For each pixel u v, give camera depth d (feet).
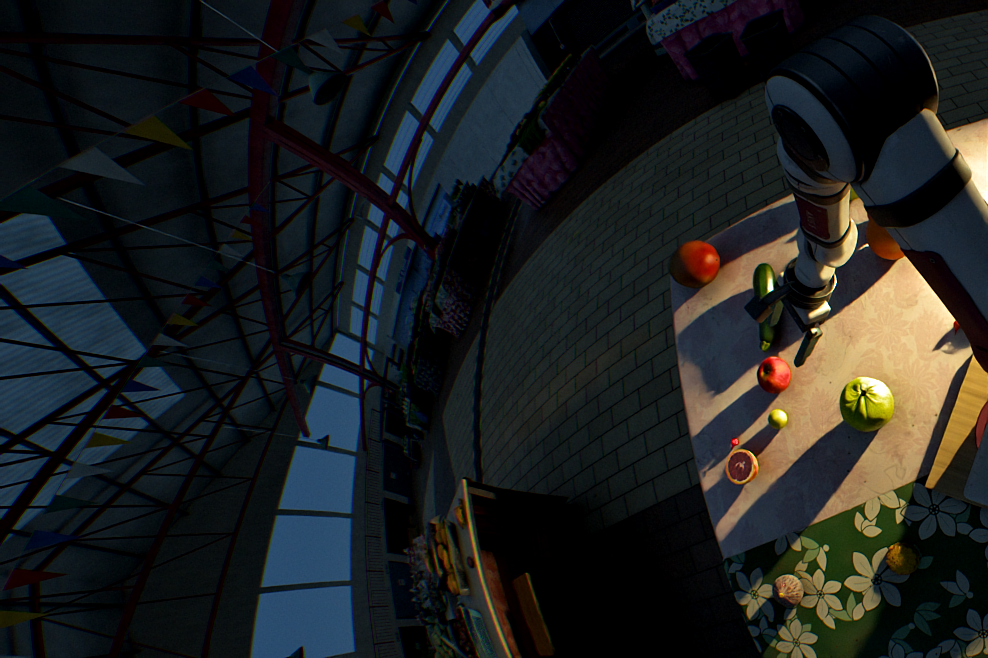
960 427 2.158
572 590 3.439
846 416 1.942
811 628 1.867
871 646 1.841
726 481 2.137
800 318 1.609
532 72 7.138
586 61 6.539
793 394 2.302
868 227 2.319
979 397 2.206
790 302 1.533
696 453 2.190
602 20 9.677
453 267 5.191
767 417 2.260
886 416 2.026
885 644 1.846
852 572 1.976
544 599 2.768
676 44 6.365
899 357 2.359
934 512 2.078
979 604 1.918
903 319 2.434
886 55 0.436
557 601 3.058
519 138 4.393
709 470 2.157
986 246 0.689
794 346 2.399
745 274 2.585
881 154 0.515
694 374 2.358
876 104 0.458
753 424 2.247
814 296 1.501
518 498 3.060
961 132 2.949
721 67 6.400
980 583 1.952
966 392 2.217
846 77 0.420
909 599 1.930
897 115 0.494
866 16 0.435
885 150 0.512
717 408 2.281
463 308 5.606
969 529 2.047
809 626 1.871
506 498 2.753
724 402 2.293
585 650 3.033
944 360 2.347
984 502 1.470
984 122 2.985
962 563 1.989
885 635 1.863
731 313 2.490
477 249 6.416
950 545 2.021
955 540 2.030
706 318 2.486
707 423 2.251
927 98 0.517
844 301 2.485
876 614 1.902
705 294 2.551
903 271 2.540
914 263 0.746
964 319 0.831
